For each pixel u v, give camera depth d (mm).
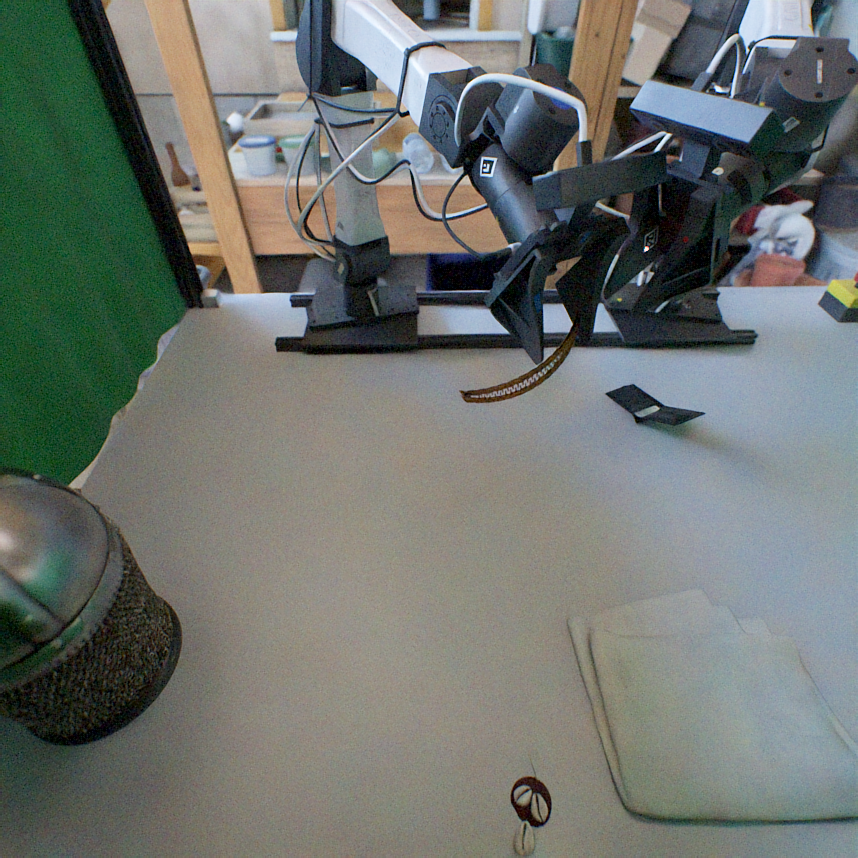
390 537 587
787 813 391
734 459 676
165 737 439
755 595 535
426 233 1575
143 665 435
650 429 718
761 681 457
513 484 644
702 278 488
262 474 656
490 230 1572
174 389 780
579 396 770
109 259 713
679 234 447
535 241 441
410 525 599
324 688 468
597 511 614
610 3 1156
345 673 477
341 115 637
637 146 619
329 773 420
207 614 519
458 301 958
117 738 438
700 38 1853
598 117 1323
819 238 2474
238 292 1667
